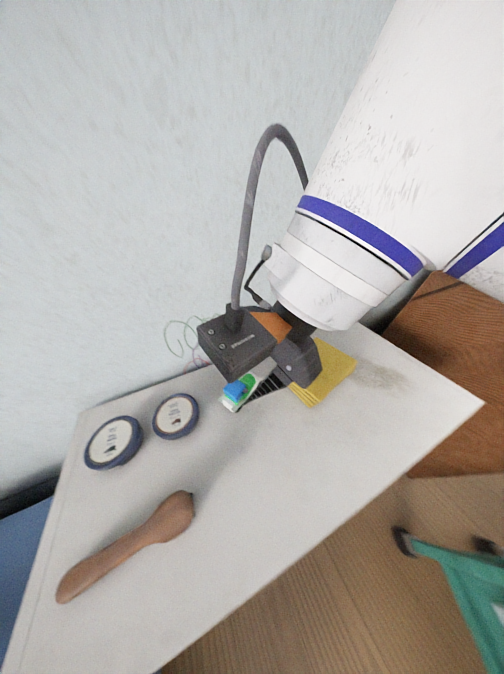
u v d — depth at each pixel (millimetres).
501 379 358
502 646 307
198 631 140
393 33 57
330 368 307
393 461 221
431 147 57
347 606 462
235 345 98
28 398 252
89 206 151
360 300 100
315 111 170
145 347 282
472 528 552
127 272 199
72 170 134
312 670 400
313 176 92
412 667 394
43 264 163
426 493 624
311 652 416
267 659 413
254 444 247
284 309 143
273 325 126
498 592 349
